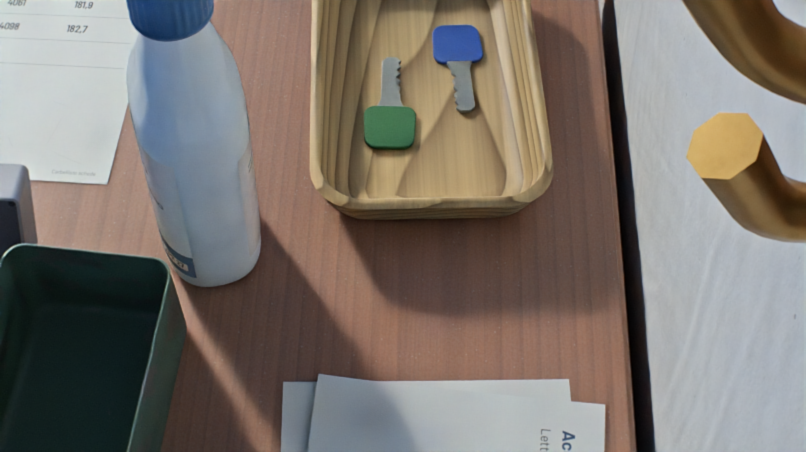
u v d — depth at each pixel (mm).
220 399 423
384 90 495
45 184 476
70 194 473
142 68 363
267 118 495
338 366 431
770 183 134
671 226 407
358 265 455
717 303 329
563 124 494
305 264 455
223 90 369
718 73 341
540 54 516
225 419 419
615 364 432
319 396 421
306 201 472
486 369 430
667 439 402
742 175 131
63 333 436
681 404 381
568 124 494
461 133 485
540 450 411
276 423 418
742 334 303
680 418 382
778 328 273
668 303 408
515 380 427
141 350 433
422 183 471
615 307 445
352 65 505
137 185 476
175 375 421
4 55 515
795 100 121
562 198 473
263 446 413
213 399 423
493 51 510
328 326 440
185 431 416
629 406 423
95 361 430
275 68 511
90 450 410
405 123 485
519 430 415
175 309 412
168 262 455
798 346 259
